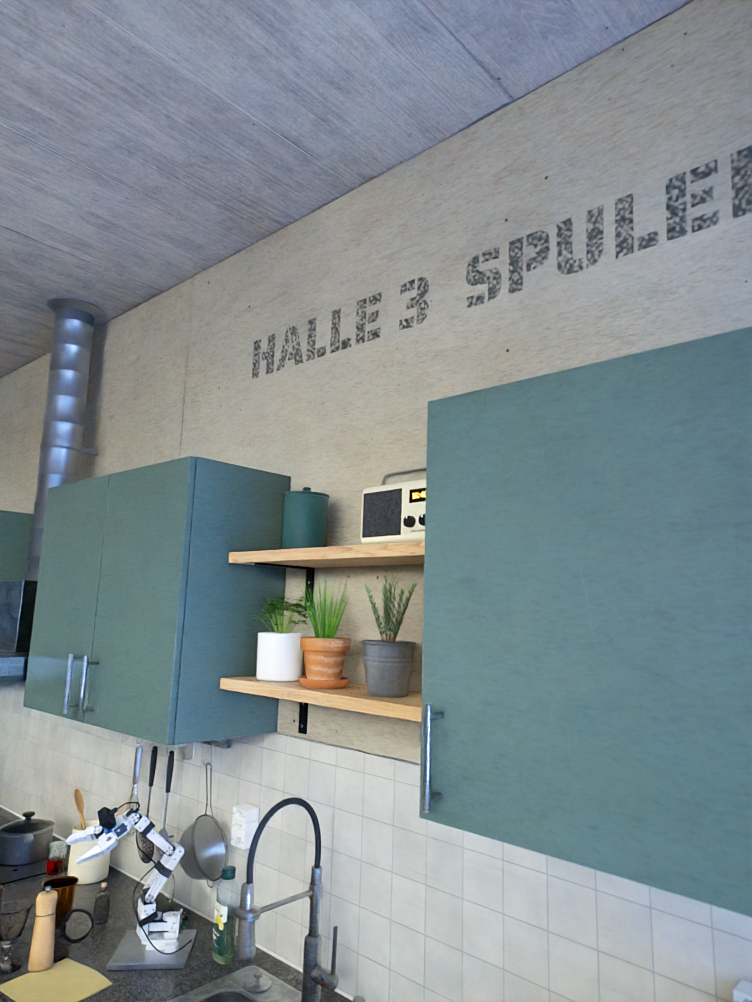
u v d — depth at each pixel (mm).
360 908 1684
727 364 954
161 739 1755
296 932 1816
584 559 1053
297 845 1857
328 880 1766
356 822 1730
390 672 1531
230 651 1893
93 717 2004
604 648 1013
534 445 1140
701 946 1186
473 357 1697
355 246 2054
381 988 1612
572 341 1518
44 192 2178
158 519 1918
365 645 1567
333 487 1973
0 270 2699
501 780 1096
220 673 1864
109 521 2111
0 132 1915
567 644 1053
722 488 935
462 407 1252
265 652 1791
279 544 2049
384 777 1690
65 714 2122
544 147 1642
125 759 2498
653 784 943
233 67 1652
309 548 1673
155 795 2338
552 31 1524
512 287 1647
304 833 1846
